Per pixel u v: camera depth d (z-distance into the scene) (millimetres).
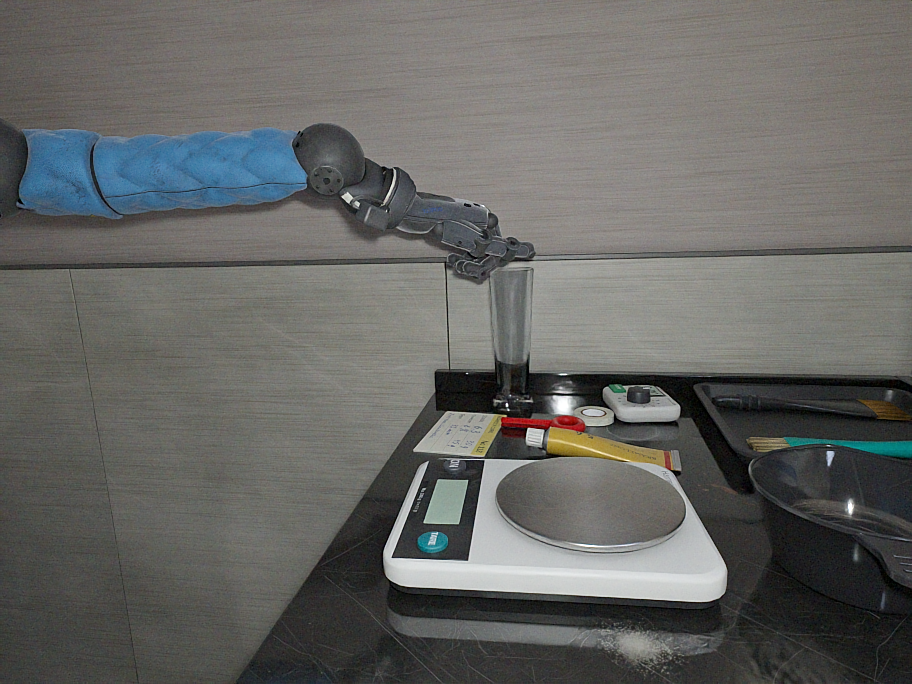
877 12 663
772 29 683
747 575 390
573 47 722
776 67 690
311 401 879
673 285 752
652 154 732
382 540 444
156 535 983
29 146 505
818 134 697
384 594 381
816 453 442
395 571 371
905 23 660
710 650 325
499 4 726
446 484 472
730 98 705
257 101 805
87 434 963
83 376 940
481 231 605
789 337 741
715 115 711
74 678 1082
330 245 831
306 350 862
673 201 740
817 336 736
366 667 321
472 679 310
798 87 690
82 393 947
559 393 787
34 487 1005
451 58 749
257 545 952
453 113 763
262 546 951
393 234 812
